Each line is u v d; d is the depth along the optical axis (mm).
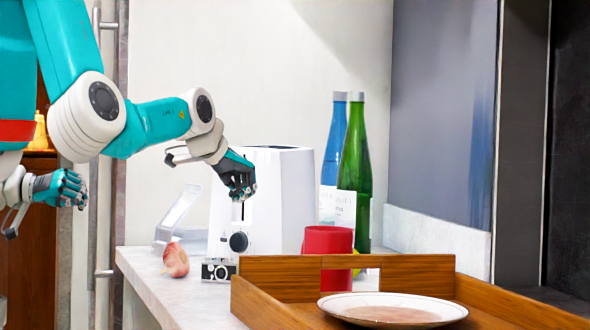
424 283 1651
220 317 1531
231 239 1876
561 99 1883
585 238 1802
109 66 2791
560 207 1881
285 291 1581
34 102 1553
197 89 1547
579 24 1830
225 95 2271
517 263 1915
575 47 1841
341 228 1718
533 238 1922
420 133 2205
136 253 2125
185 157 1612
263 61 2291
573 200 1840
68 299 2828
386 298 1565
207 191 2271
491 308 1557
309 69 2321
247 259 1560
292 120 2316
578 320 1344
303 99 2320
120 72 2219
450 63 2066
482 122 1928
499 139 1893
